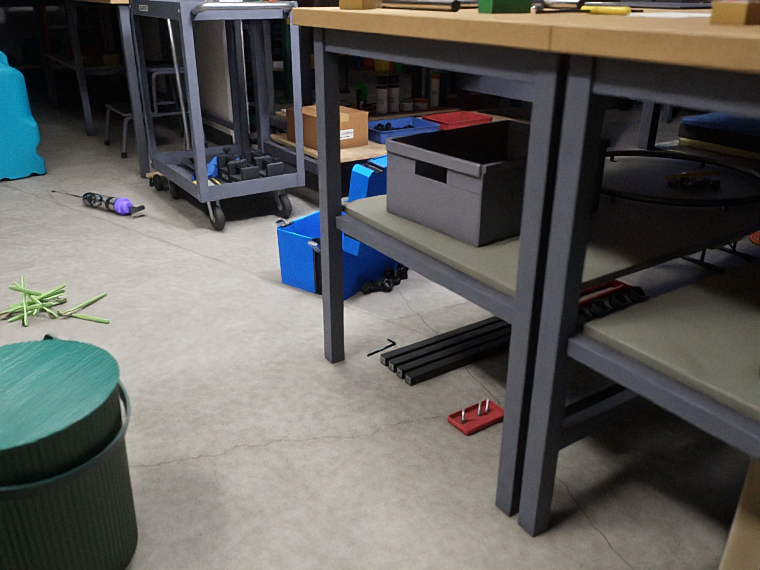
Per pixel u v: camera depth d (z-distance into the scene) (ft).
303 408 5.115
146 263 7.762
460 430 4.848
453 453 4.631
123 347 5.960
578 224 3.169
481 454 4.623
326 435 4.809
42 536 3.192
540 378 3.563
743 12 2.738
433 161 4.532
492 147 5.623
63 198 10.104
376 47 4.174
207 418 4.990
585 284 3.950
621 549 3.848
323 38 4.665
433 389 5.366
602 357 3.256
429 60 3.774
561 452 4.648
